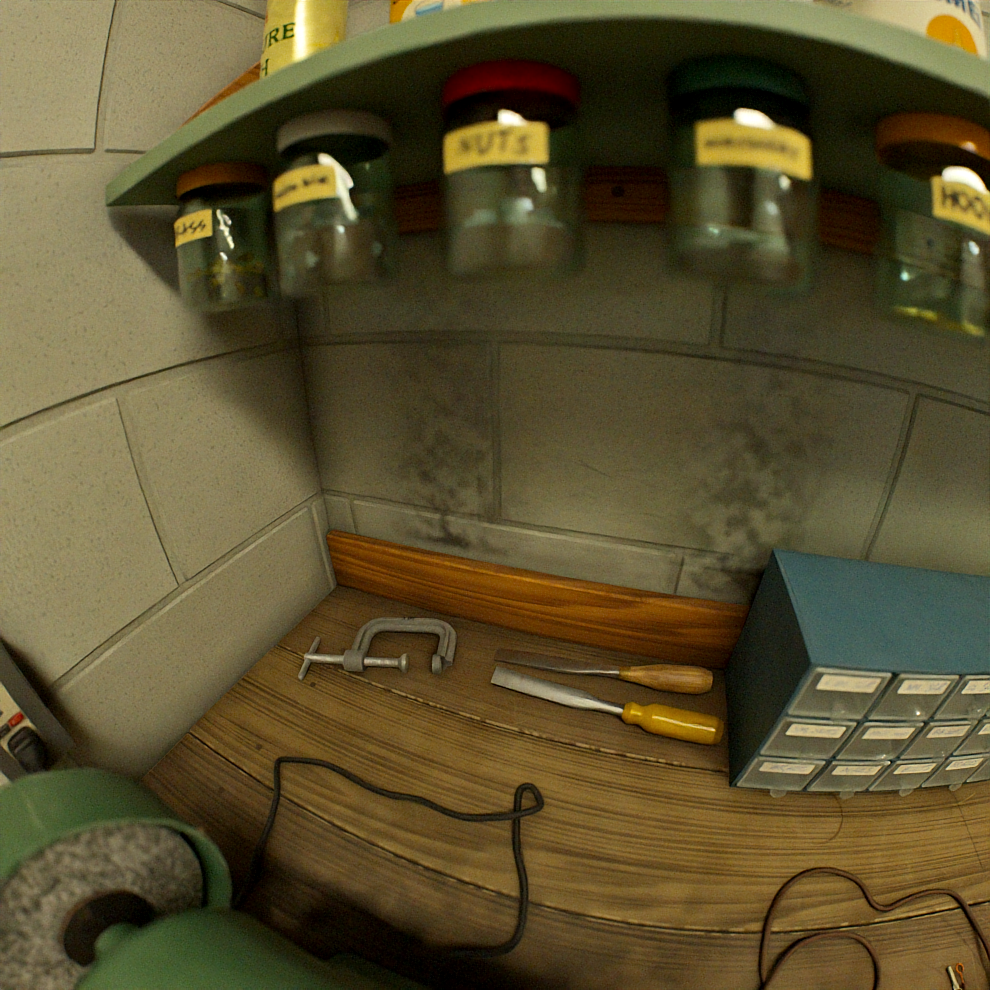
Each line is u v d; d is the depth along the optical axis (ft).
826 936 0.479
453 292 1.287
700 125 0.403
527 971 0.594
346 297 1.419
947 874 0.451
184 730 1.173
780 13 0.226
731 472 1.211
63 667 0.776
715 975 0.501
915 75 0.194
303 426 1.666
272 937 0.354
